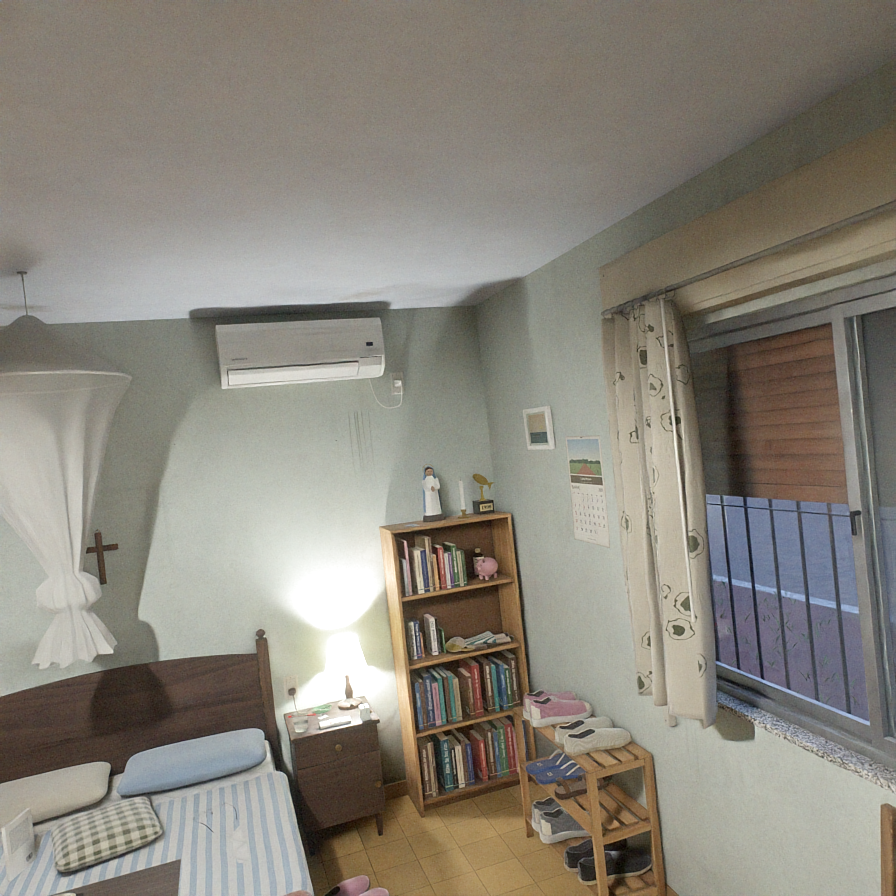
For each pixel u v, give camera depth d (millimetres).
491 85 1476
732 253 1940
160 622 3460
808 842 2045
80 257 2353
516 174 2008
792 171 1730
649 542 2239
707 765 2449
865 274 1675
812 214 1681
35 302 2891
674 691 2154
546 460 3367
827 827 1971
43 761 3251
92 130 1491
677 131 1825
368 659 3783
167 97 1388
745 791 2278
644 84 1546
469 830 3429
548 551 3453
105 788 2996
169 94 1378
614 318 2375
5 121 1418
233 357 3383
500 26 1265
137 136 1538
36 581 3294
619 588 2868
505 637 3810
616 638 2933
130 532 3422
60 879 2501
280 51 1270
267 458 3629
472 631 3949
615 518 2839
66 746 3281
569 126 1722
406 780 3830
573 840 3086
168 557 3474
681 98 1635
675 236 2157
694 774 2526
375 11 1182
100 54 1224
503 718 3872
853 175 1569
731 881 2396
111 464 3399
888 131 1489
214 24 1172
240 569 3581
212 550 3539
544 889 2938
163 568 3467
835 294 1793
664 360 2091
